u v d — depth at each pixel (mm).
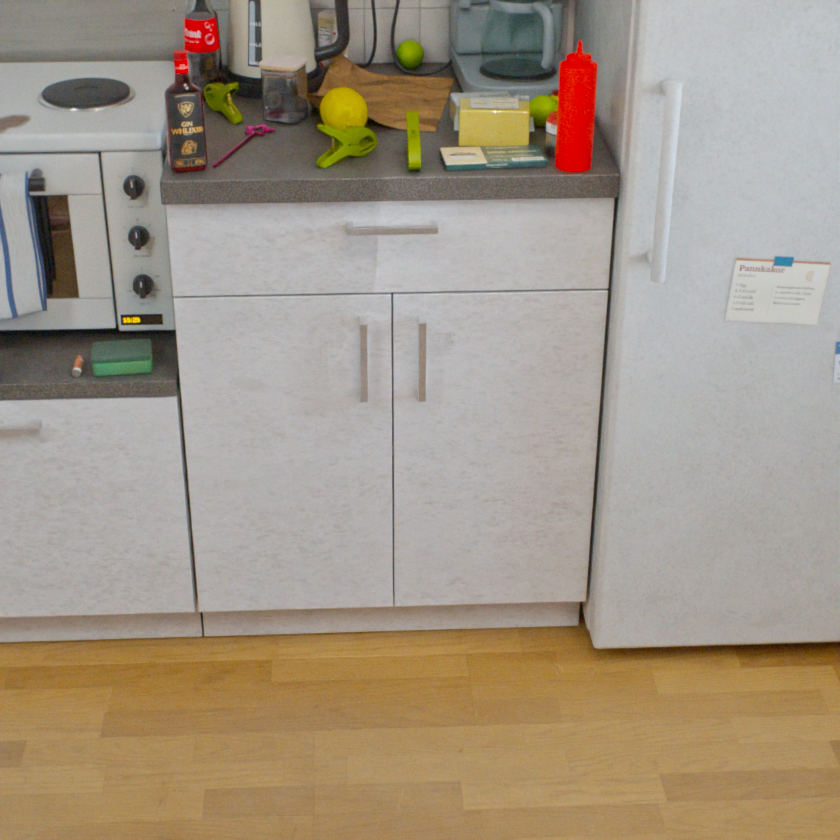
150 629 2765
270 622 2771
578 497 2596
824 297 2367
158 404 2465
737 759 2503
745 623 2672
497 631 2800
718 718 2591
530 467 2561
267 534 2599
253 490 2554
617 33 2316
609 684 2669
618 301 2362
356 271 2368
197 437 2499
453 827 2365
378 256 2358
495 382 2478
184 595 2652
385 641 2772
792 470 2521
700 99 2200
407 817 2384
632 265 2323
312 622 2776
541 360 2463
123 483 2534
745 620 2669
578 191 2300
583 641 2775
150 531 2583
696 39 2156
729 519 2562
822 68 2187
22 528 2567
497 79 2560
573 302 2415
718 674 2694
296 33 2582
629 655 2740
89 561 2607
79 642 2766
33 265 2420
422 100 2596
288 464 2533
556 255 2373
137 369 2454
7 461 2502
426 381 2470
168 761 2492
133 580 2631
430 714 2597
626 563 2595
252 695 2638
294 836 2347
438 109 2552
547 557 2653
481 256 2367
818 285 2355
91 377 2449
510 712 2602
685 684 2669
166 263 2501
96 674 2686
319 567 2638
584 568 2669
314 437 2510
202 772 2470
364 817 2383
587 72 2219
